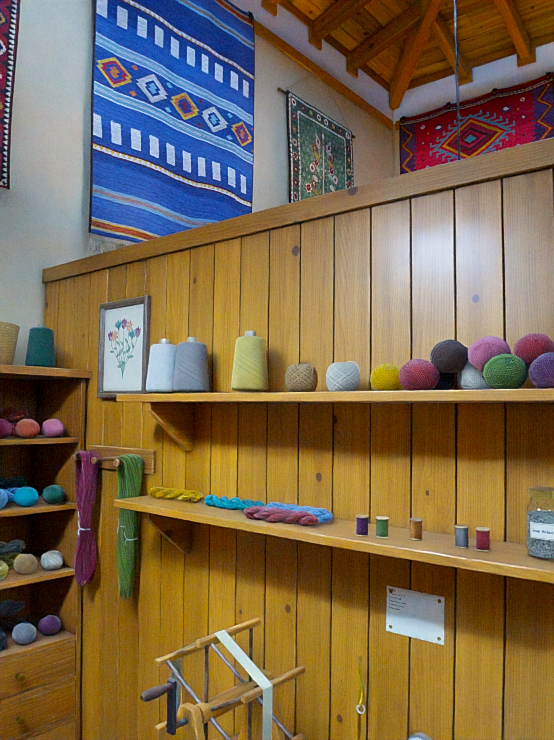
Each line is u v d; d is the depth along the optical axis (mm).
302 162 3921
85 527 2159
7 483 2293
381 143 4837
